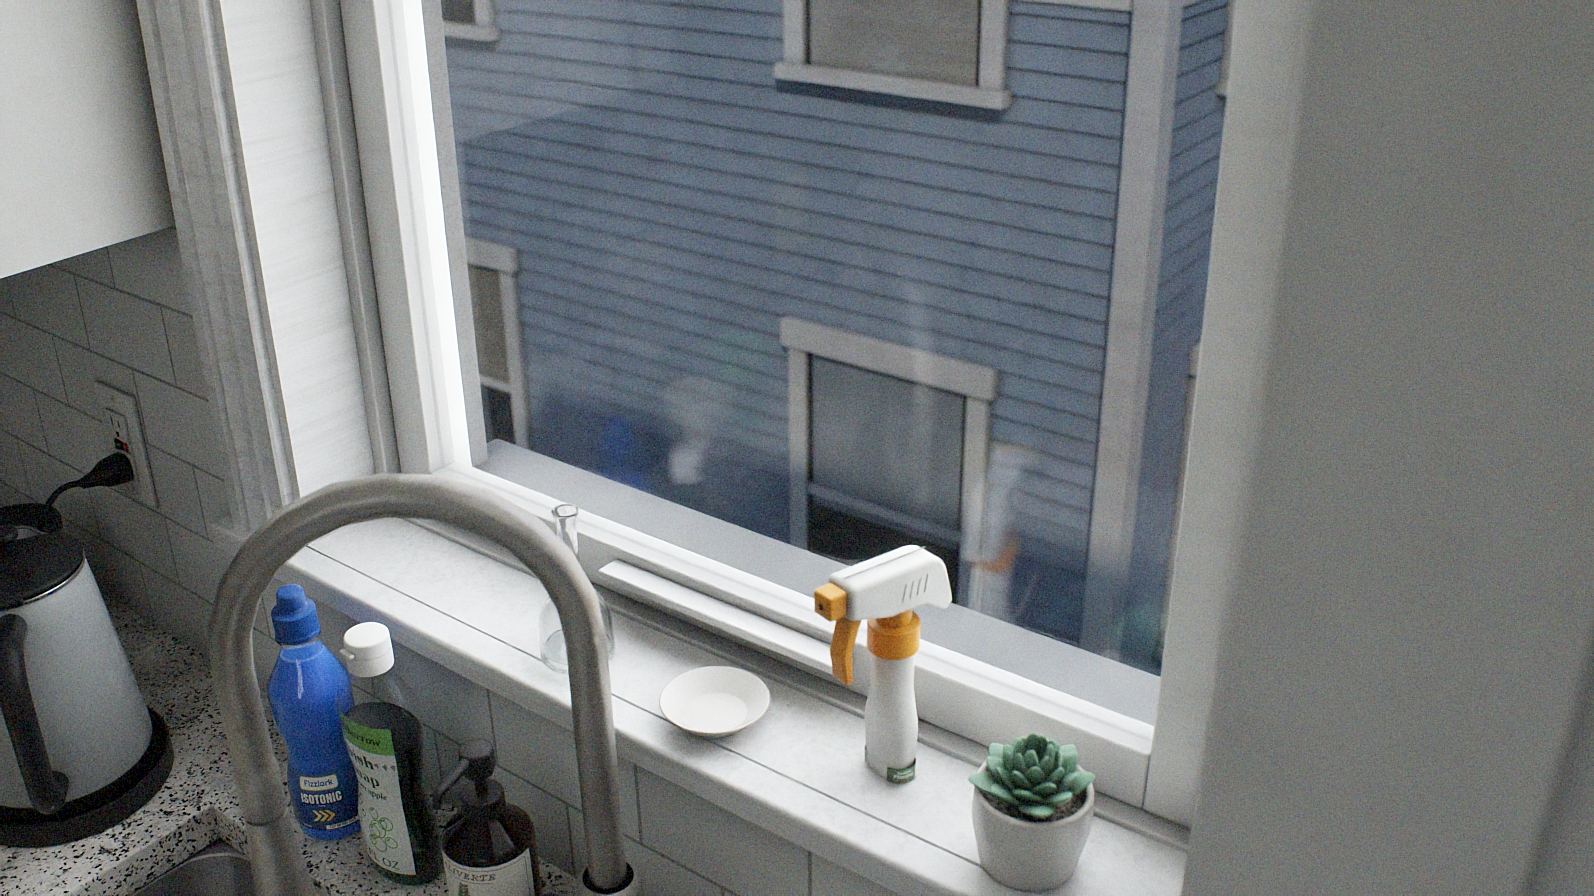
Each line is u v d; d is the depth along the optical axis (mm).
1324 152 251
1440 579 265
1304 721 294
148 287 1197
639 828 1024
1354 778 291
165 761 1209
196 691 1332
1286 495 279
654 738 954
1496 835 276
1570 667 255
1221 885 322
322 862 1120
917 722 895
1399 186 245
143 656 1386
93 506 1432
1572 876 277
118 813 1157
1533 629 257
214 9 1015
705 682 993
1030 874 804
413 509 784
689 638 1054
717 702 981
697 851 991
